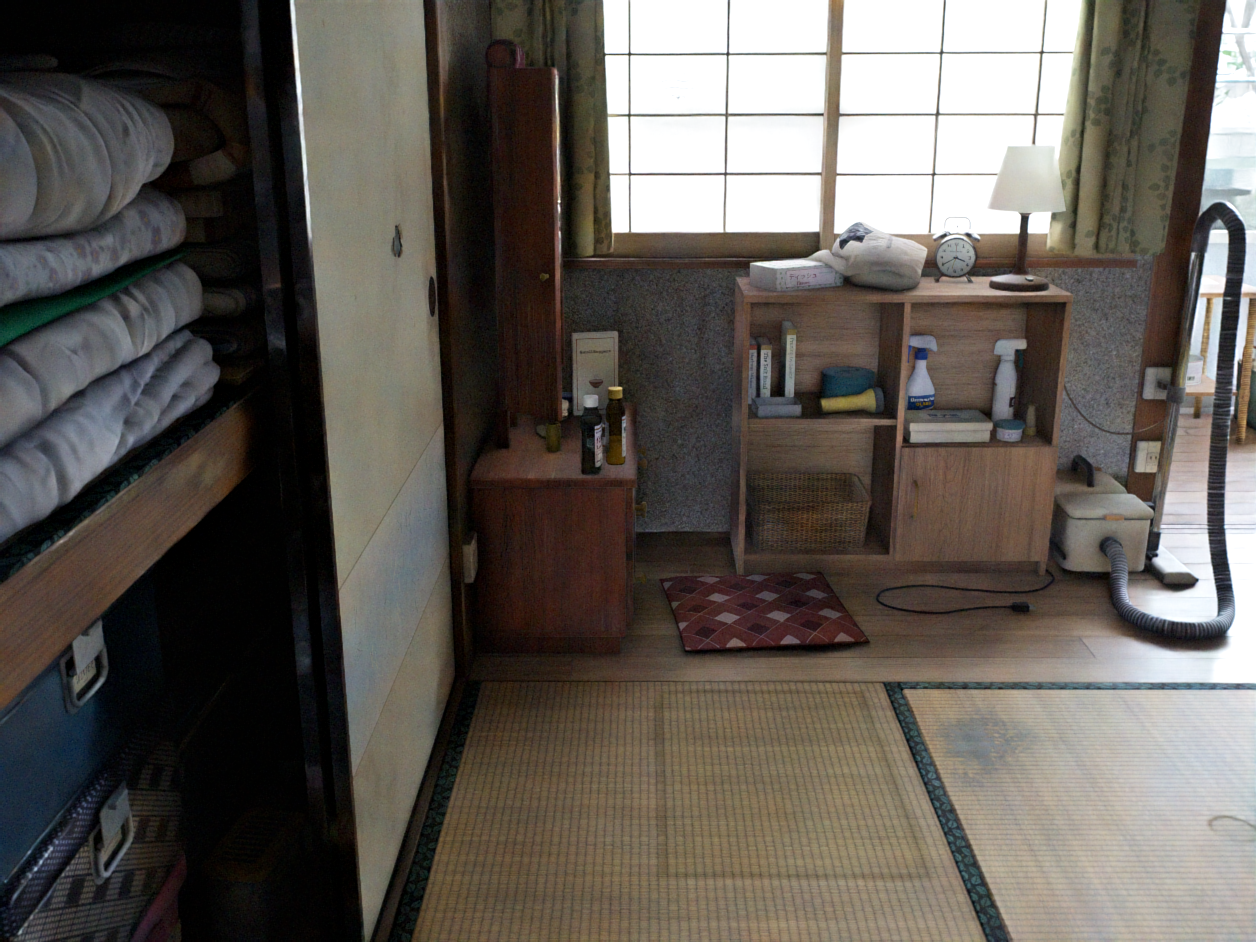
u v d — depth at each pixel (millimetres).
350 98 1606
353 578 1624
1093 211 2997
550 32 2903
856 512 3043
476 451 2759
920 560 3032
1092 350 3218
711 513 3360
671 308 3200
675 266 3137
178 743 1800
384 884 1821
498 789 2132
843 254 2943
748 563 3075
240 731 2088
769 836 1995
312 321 1427
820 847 1966
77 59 1864
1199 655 2627
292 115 1361
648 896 1848
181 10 2151
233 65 1632
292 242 1401
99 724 1361
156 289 1239
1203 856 1940
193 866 1870
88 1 2148
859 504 3033
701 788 2133
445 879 1889
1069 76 3043
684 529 3374
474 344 2726
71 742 1294
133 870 1442
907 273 2839
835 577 3053
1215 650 2650
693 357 3237
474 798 2105
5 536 937
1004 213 3140
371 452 1732
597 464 2519
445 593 2381
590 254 3052
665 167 3152
